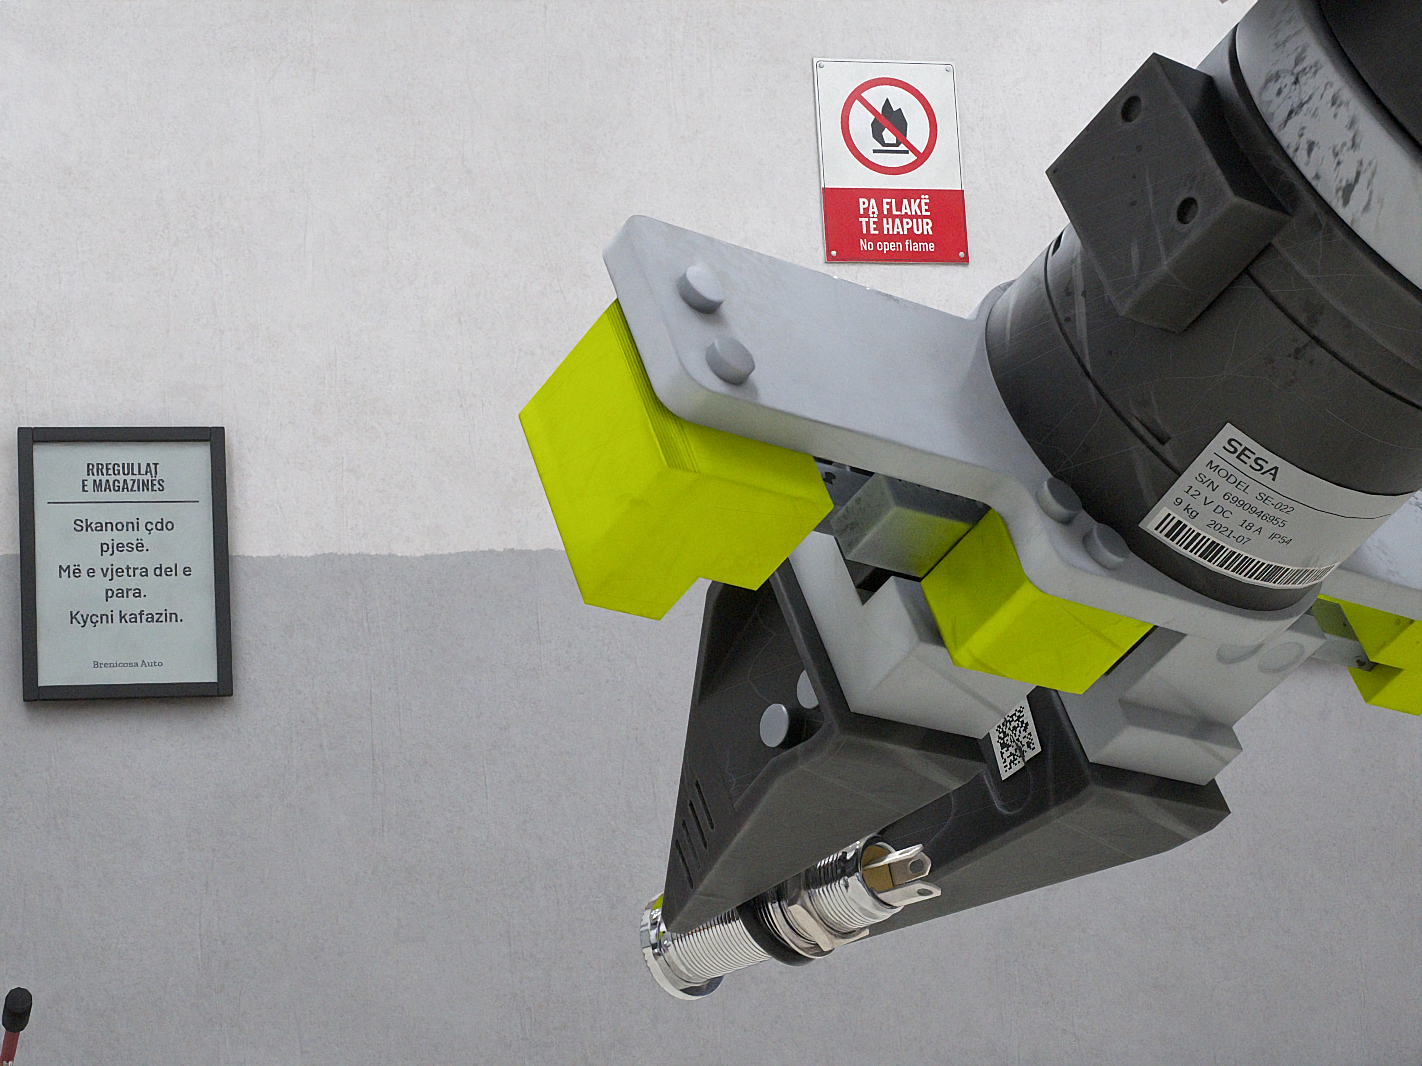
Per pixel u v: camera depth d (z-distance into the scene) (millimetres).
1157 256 366
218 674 3932
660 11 4259
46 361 3971
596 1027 3994
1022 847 435
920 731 404
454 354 4103
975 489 383
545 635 4067
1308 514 385
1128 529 388
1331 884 4275
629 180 4205
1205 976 4207
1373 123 358
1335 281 365
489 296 4129
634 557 360
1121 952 4184
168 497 3963
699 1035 4025
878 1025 4085
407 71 4156
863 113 4301
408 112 4146
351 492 4038
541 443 372
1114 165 374
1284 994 4231
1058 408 388
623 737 4069
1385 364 370
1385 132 358
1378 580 426
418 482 4062
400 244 4112
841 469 402
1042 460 390
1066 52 4397
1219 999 4207
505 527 4080
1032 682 394
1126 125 374
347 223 4099
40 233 3998
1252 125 369
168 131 4062
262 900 3919
